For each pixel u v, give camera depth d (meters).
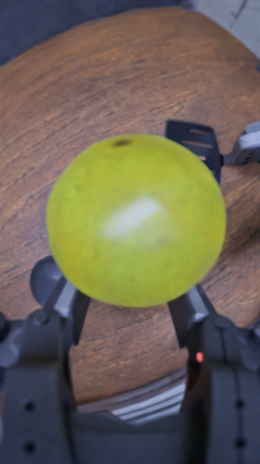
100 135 0.248
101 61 0.238
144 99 0.244
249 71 0.235
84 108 0.245
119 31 0.231
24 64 0.236
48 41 0.231
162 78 0.241
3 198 0.253
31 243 0.257
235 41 0.228
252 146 0.056
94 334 0.265
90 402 0.275
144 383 0.271
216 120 0.245
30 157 0.249
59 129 0.247
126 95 0.243
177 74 0.240
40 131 0.247
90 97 0.243
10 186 0.252
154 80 0.241
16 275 0.260
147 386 0.266
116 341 0.266
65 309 0.057
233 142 0.247
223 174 0.251
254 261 0.258
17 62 0.235
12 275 0.260
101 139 0.248
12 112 0.244
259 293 0.261
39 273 0.171
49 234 0.051
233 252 0.257
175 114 0.245
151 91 0.243
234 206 0.253
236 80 0.238
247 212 0.254
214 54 0.234
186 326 0.062
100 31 0.231
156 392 0.242
